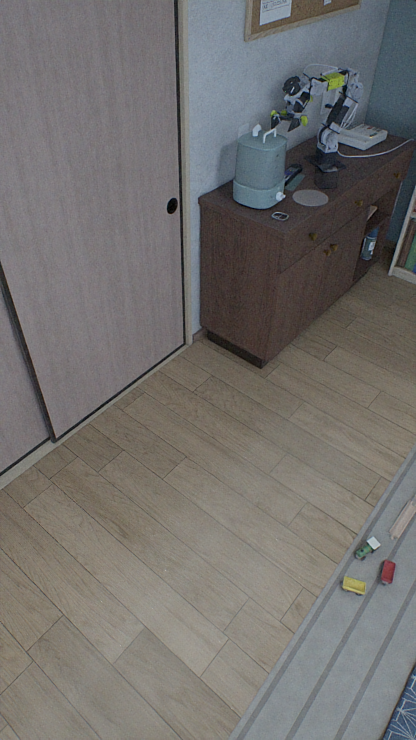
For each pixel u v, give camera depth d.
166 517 1.974
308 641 1.659
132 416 2.335
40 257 1.701
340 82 2.142
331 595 1.765
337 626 1.693
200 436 2.257
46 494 2.040
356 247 2.657
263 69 2.115
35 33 1.351
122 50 1.578
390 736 1.447
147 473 2.116
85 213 1.762
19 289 1.695
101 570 1.822
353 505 2.020
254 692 1.558
